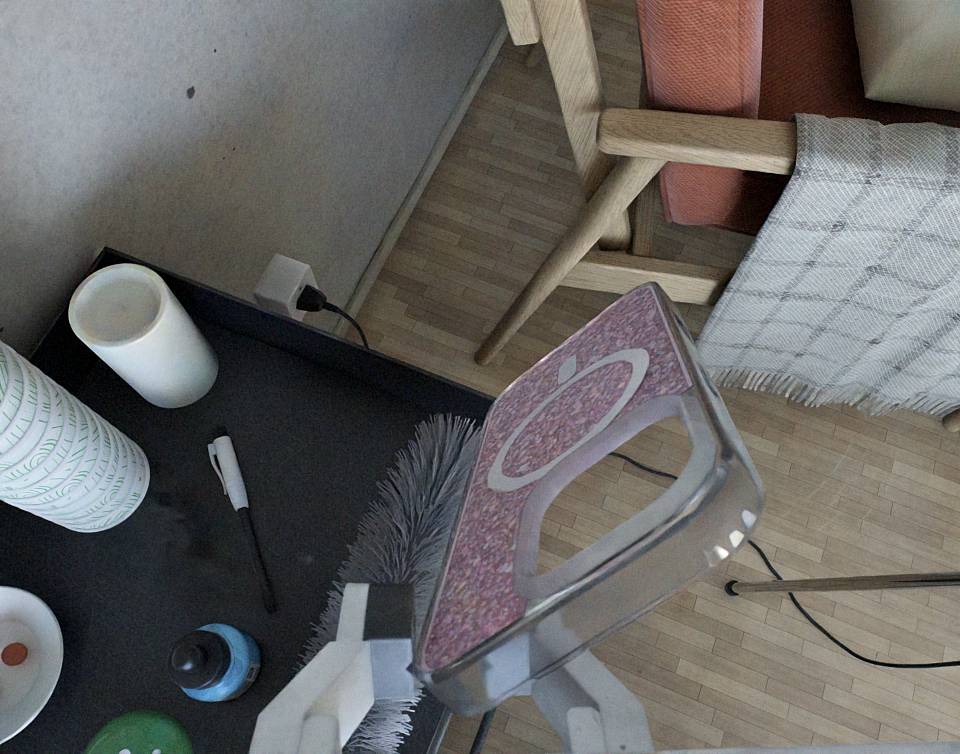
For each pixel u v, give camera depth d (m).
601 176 0.828
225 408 0.619
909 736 1.032
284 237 0.916
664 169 0.814
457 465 0.523
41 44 0.487
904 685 1.056
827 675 1.058
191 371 0.585
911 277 0.799
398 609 0.152
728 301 0.907
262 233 0.860
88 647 0.547
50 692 0.512
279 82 0.776
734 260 1.311
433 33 1.136
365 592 0.156
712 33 0.637
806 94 0.846
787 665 1.062
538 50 1.418
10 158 0.497
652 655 1.061
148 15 0.567
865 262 0.799
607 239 0.935
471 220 1.325
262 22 0.709
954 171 0.675
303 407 0.622
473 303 1.263
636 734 0.127
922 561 1.123
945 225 0.724
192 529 0.581
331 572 0.572
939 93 0.800
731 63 0.670
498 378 1.213
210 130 0.694
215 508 0.588
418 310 1.255
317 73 0.845
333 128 0.933
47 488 0.486
